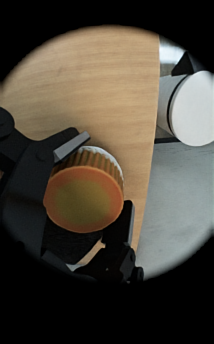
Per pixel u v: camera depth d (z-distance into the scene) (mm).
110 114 97
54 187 69
